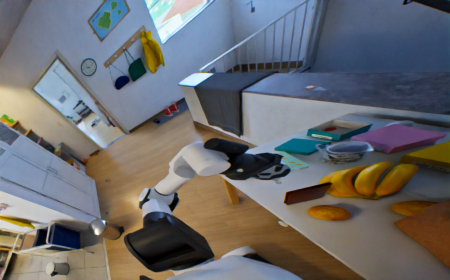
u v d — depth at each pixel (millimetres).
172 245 302
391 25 1036
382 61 1169
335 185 507
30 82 2399
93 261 1775
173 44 2016
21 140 1910
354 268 422
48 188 1693
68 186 2049
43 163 1957
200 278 238
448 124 476
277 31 1559
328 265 797
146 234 340
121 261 1552
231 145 332
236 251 930
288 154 673
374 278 397
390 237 417
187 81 1582
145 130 2860
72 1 1712
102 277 1577
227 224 1179
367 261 417
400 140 478
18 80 2376
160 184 522
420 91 511
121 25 1870
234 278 219
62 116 2871
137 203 1889
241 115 1219
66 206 1755
